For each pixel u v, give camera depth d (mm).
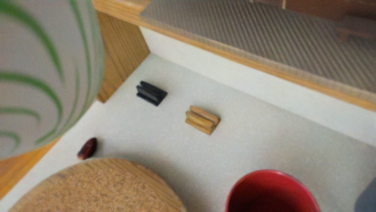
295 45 125
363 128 356
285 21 134
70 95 55
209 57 438
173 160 420
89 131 482
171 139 440
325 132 394
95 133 477
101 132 476
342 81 110
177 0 160
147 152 436
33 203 391
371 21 114
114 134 468
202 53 441
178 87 494
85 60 55
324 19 129
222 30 140
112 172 391
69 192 389
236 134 421
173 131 447
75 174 402
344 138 385
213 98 465
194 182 395
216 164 402
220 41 136
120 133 466
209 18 147
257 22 137
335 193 351
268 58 124
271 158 390
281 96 405
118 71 503
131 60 518
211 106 457
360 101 125
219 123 437
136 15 183
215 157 408
